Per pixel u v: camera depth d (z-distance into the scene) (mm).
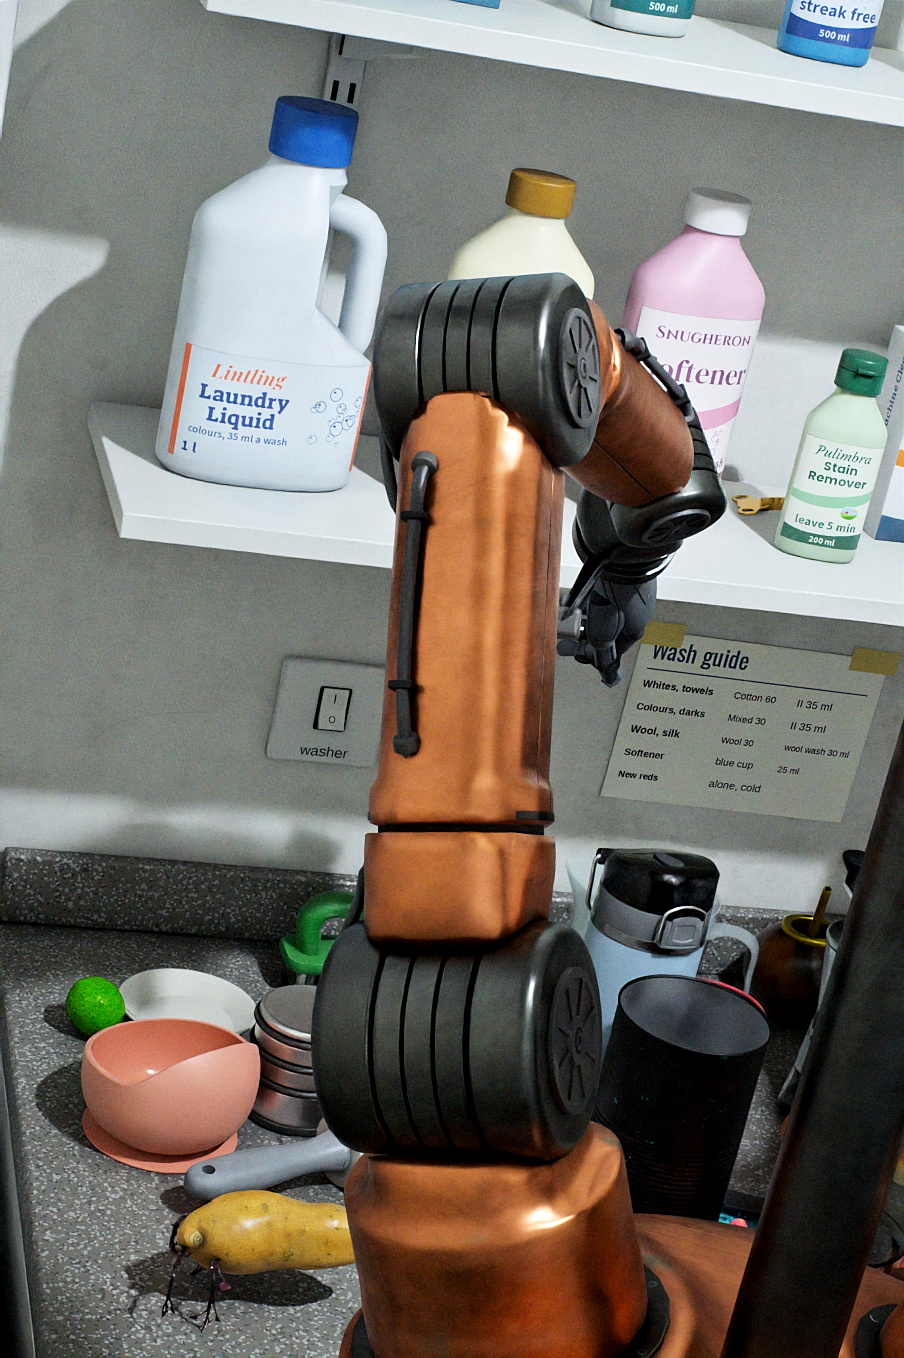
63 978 2019
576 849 2182
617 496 1528
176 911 2109
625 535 1574
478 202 1946
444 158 1927
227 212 1748
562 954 1223
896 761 1128
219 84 1873
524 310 1262
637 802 2176
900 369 1972
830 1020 1166
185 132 1882
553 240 1789
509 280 1289
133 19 1843
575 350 1287
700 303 1851
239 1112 1806
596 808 2171
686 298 1848
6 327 1911
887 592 1879
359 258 1799
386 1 1664
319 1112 1875
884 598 1865
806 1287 1200
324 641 2061
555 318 1267
